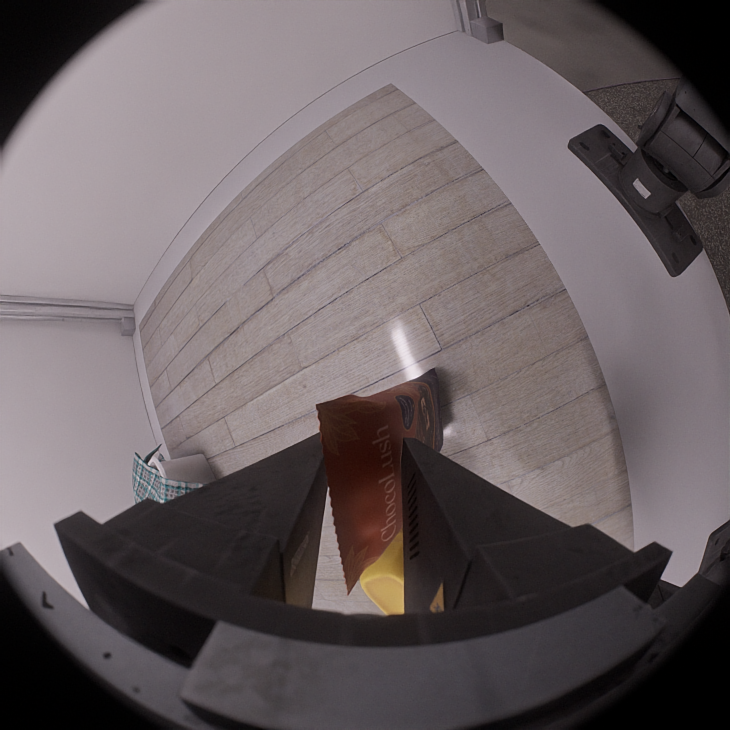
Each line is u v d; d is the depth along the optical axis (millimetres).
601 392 193
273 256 329
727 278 472
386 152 264
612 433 187
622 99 569
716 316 124
